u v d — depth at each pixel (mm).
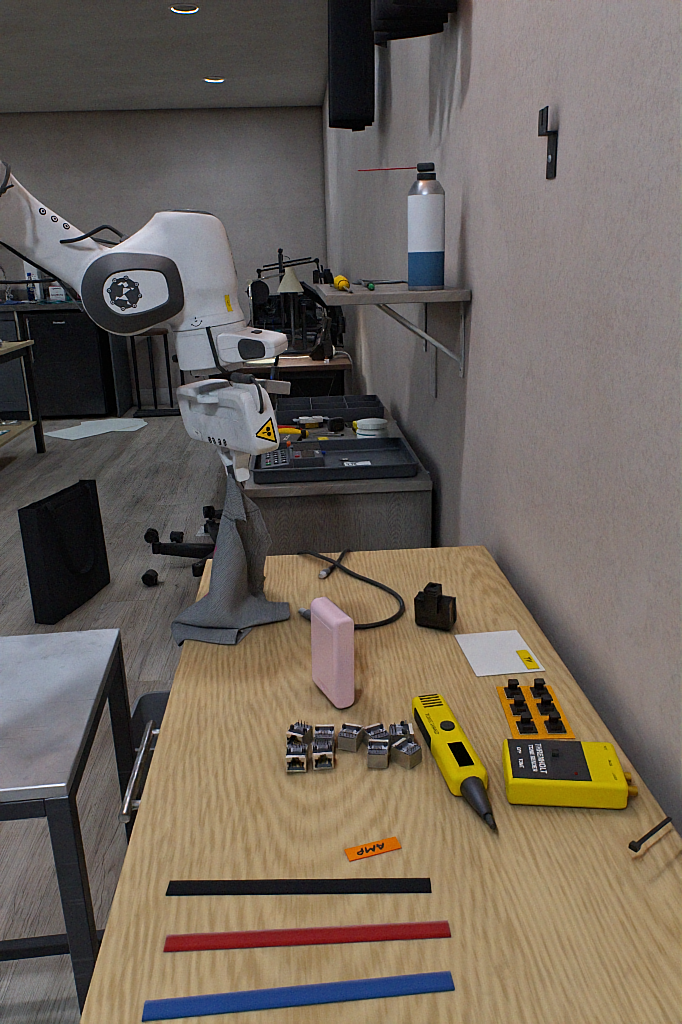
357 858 633
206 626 1023
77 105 6105
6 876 1660
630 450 761
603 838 648
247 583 1133
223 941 559
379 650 966
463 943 553
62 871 873
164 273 880
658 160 676
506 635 991
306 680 903
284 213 6654
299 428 2280
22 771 864
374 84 2450
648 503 727
